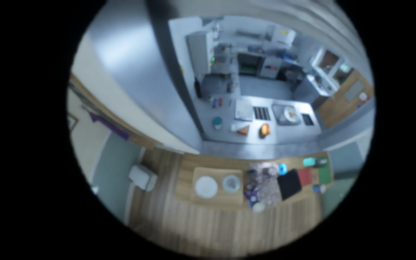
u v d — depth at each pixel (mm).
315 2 64
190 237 512
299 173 554
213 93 1209
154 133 364
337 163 855
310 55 1948
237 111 1018
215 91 1233
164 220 644
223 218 790
